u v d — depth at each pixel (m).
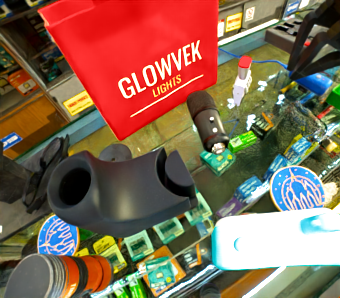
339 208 0.218
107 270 0.216
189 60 0.299
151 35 0.228
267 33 0.426
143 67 0.258
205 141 0.274
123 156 0.321
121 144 0.335
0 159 0.233
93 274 0.187
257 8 1.585
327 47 0.361
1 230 0.271
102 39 0.201
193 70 0.322
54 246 0.252
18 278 0.133
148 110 0.328
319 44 0.184
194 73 0.329
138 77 0.266
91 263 0.197
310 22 0.208
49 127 1.407
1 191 0.265
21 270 0.136
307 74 0.231
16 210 0.288
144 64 0.256
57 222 0.273
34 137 1.385
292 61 0.254
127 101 0.287
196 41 0.278
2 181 0.254
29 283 0.130
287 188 0.241
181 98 0.357
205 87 0.372
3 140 1.243
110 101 0.270
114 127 0.309
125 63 0.239
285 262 0.127
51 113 1.333
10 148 1.321
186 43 0.271
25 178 0.281
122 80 0.255
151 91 0.300
